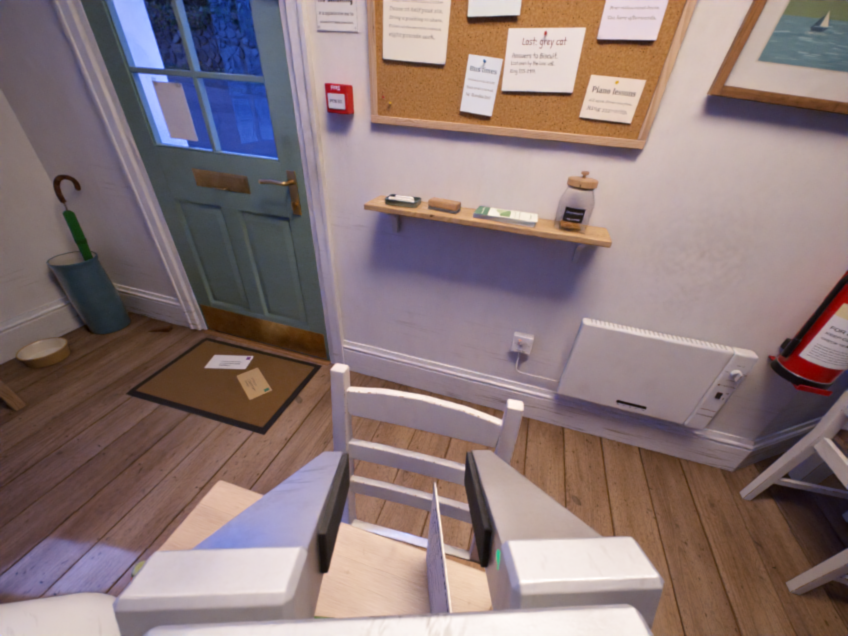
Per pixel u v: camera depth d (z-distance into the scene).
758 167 0.977
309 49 1.135
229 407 1.644
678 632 1.048
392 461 0.719
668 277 1.202
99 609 0.142
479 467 0.108
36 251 1.847
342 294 1.673
